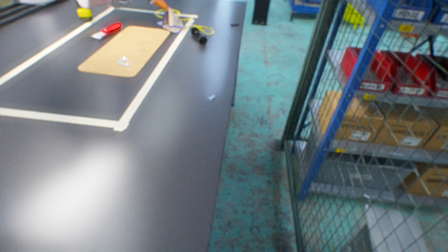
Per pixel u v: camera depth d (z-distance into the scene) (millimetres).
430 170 1434
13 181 565
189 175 612
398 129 1281
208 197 569
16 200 531
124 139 688
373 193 1577
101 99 818
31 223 496
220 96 879
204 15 1526
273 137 2086
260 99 2497
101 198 548
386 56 1173
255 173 1785
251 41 3597
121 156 642
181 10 1568
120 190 567
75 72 932
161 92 872
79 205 532
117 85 886
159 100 836
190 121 765
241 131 2115
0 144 644
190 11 1565
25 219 502
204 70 1011
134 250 472
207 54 1123
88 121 733
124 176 596
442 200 1573
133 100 826
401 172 1461
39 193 547
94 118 745
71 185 568
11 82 855
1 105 761
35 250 460
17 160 610
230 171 1783
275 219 1527
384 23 904
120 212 527
